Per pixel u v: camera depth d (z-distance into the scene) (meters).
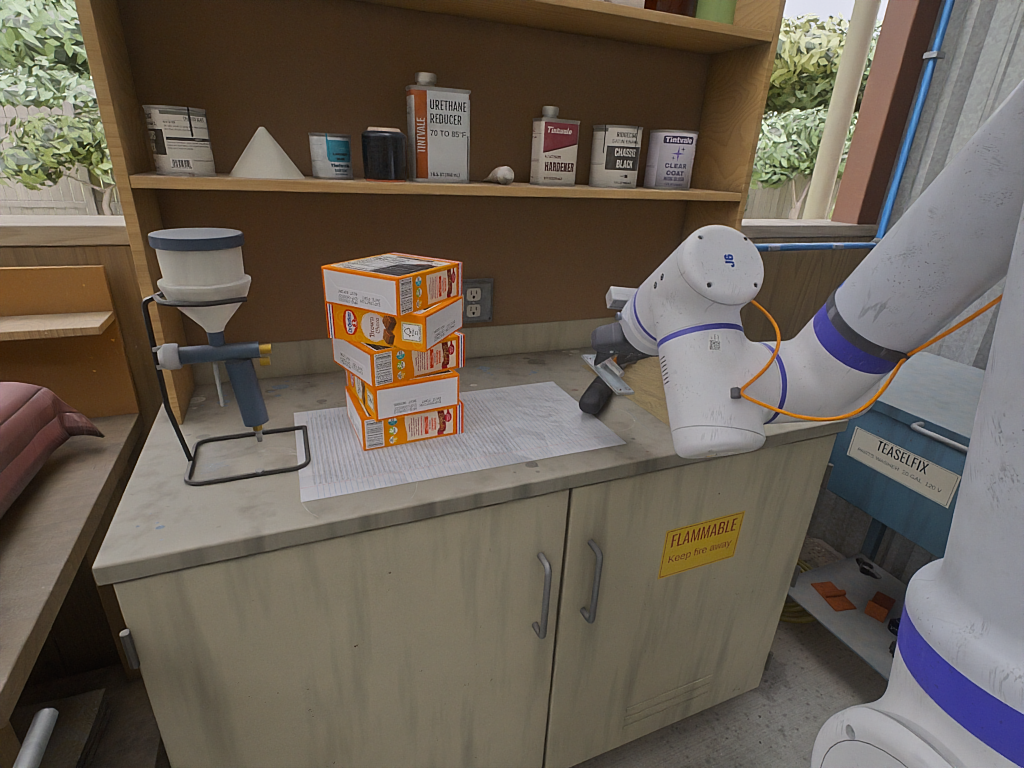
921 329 0.512
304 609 0.779
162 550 0.665
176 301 0.715
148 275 0.858
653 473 0.960
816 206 1.912
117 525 0.704
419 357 0.894
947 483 1.144
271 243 1.077
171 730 0.768
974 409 1.226
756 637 1.326
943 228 0.450
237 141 0.992
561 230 1.312
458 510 0.811
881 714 0.321
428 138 0.999
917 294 0.487
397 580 0.826
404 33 1.031
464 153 1.035
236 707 0.797
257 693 0.803
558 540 0.929
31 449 0.801
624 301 0.806
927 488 1.183
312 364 1.201
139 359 1.101
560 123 1.089
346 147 0.956
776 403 0.604
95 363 1.041
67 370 1.028
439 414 0.945
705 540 1.094
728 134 1.269
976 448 0.287
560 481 0.869
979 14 1.492
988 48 1.502
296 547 0.737
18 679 0.572
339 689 0.862
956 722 0.278
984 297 1.566
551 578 0.958
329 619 0.803
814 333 0.594
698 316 0.604
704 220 1.372
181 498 0.764
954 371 1.464
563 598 0.992
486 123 1.151
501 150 1.184
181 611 0.706
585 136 1.247
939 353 1.702
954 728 0.279
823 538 2.169
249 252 1.067
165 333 0.914
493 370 1.279
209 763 0.817
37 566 0.698
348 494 0.791
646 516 0.996
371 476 0.837
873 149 1.688
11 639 0.596
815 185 1.898
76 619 1.250
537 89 1.165
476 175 1.183
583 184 1.289
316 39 0.981
